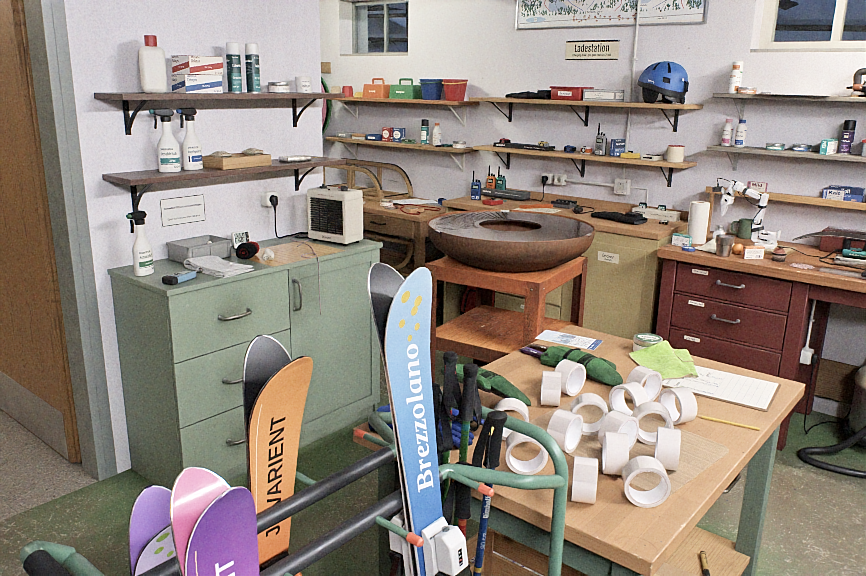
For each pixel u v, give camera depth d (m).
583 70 4.169
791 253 3.373
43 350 3.003
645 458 1.505
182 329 2.622
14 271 3.041
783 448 3.309
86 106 2.627
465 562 1.164
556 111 4.334
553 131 4.374
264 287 2.875
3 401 3.475
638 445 1.744
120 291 2.784
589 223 3.504
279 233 3.424
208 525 0.849
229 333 2.786
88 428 2.903
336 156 5.660
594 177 4.258
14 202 2.891
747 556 2.242
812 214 3.535
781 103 3.526
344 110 5.502
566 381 1.983
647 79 3.697
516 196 4.465
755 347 3.278
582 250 3.245
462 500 1.291
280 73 3.255
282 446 1.109
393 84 4.917
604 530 1.416
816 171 3.486
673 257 3.392
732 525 2.726
